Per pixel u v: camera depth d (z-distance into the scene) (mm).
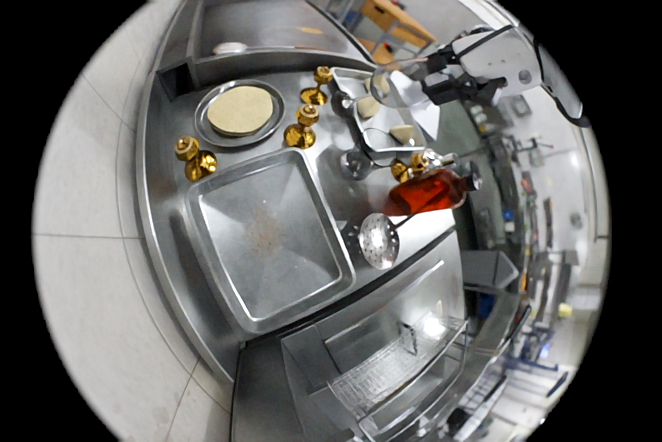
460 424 916
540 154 1432
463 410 1043
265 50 254
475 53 66
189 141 193
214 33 250
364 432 158
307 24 364
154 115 165
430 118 712
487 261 1323
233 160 297
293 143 329
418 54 832
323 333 341
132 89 106
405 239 419
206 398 129
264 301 306
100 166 78
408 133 392
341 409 240
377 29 1143
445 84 118
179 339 160
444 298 462
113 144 98
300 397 178
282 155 303
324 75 273
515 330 194
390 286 399
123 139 120
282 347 284
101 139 70
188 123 261
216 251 281
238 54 230
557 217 1420
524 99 1170
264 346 297
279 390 174
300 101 344
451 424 1051
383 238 390
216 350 184
